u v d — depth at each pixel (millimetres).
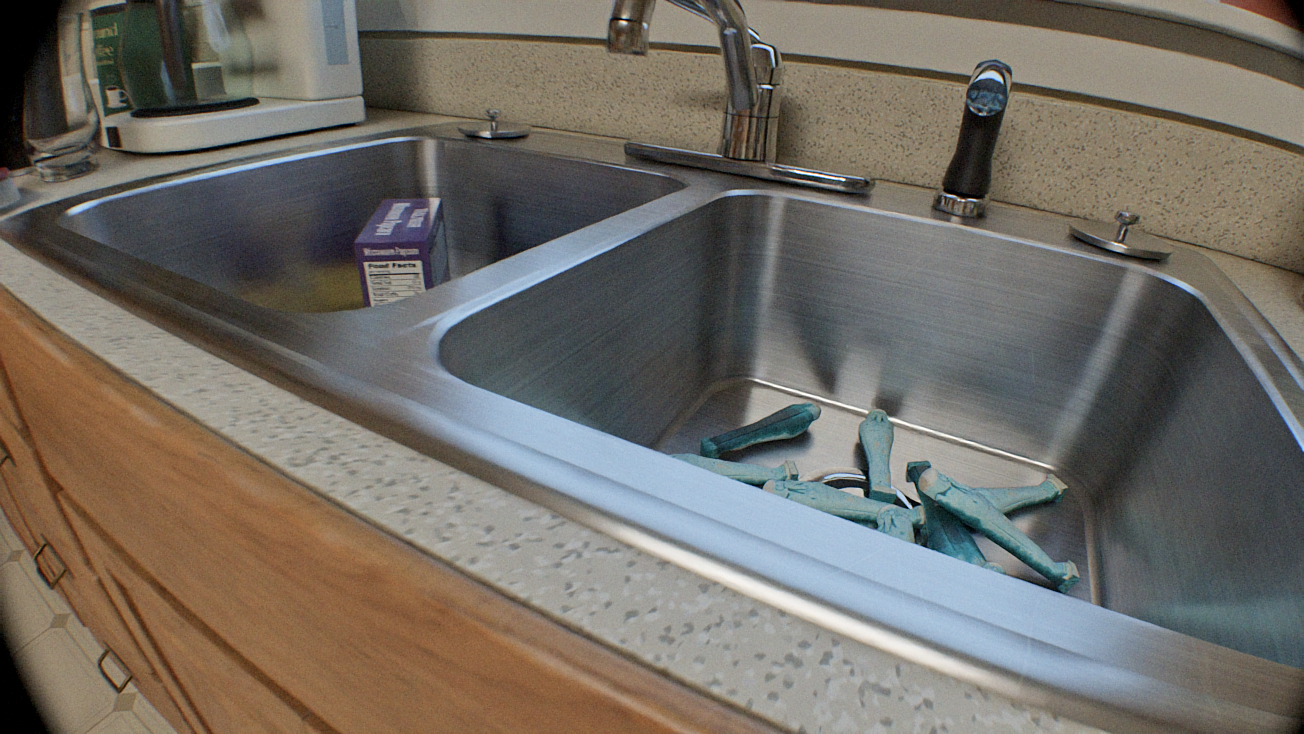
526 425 203
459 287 301
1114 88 507
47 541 685
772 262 558
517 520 168
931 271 502
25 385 387
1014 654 133
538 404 347
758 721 123
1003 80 437
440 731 241
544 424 204
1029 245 461
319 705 314
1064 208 562
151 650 552
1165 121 509
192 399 205
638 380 453
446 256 668
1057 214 567
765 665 133
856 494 464
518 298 311
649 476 184
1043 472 508
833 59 620
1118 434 453
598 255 369
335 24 666
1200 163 493
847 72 601
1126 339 447
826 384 579
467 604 142
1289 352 306
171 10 504
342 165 613
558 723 140
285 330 250
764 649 137
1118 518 406
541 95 766
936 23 552
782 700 126
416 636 155
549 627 138
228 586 301
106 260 311
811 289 553
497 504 173
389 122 777
